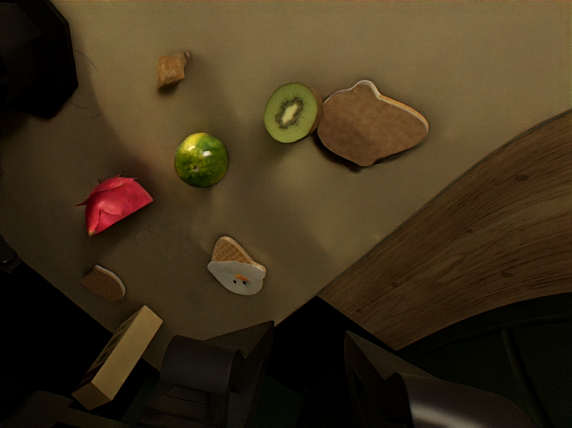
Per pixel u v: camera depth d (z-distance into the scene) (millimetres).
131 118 569
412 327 849
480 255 699
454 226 697
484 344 796
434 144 381
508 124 344
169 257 681
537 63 319
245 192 531
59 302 2732
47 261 913
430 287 781
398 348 897
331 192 467
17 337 3068
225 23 432
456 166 380
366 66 381
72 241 815
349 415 1015
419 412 97
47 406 111
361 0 354
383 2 346
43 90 619
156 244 681
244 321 663
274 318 623
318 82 413
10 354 2980
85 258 822
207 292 675
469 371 787
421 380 102
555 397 684
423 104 369
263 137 477
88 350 2883
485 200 651
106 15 505
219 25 437
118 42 516
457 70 341
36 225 858
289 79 427
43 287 2743
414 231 743
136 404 1142
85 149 653
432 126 374
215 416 104
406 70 363
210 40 451
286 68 423
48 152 708
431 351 895
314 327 1340
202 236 614
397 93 377
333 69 399
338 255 505
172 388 116
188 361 119
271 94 446
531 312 771
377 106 380
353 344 154
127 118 572
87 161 666
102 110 590
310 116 394
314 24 387
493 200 645
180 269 682
